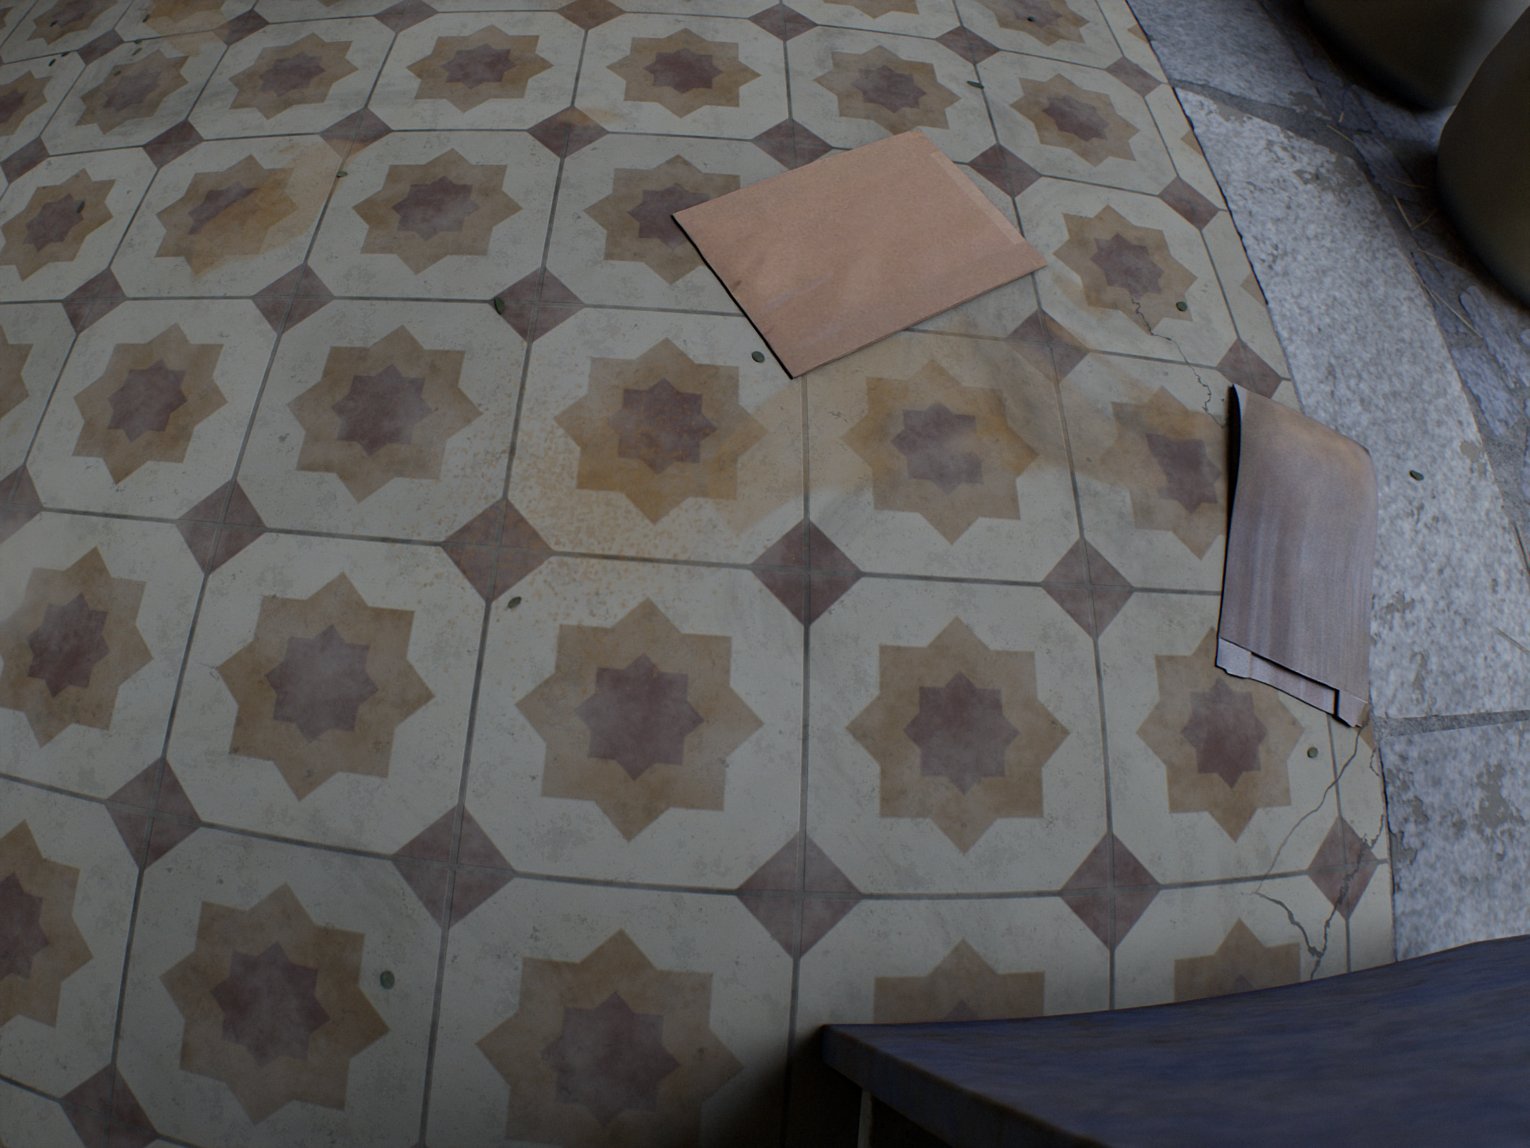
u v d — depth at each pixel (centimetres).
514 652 53.9
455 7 85.1
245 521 58.4
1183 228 69.6
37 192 75.7
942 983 44.1
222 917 46.6
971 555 56.0
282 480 59.7
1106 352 63.2
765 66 78.9
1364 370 62.6
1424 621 51.9
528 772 50.6
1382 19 75.9
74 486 60.1
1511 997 18.8
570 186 71.6
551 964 45.6
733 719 51.7
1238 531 55.5
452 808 49.7
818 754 50.6
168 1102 41.3
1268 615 52.5
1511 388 61.6
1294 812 46.6
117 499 59.5
